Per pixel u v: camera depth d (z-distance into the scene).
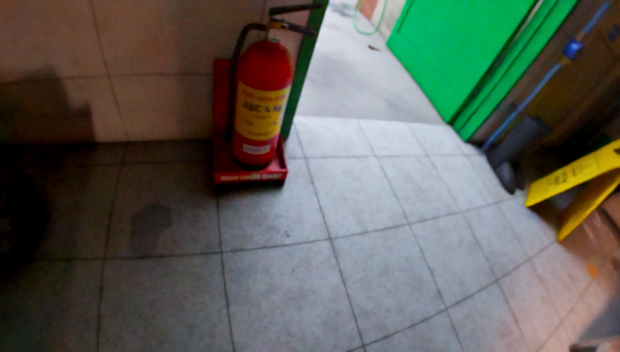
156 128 0.707
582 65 1.111
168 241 0.561
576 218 0.888
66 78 0.483
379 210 0.800
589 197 0.862
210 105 0.703
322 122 1.015
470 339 0.571
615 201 1.294
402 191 0.883
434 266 0.710
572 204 1.009
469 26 1.123
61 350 0.331
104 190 0.586
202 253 0.570
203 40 0.544
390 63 1.686
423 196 0.896
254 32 0.565
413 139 1.121
